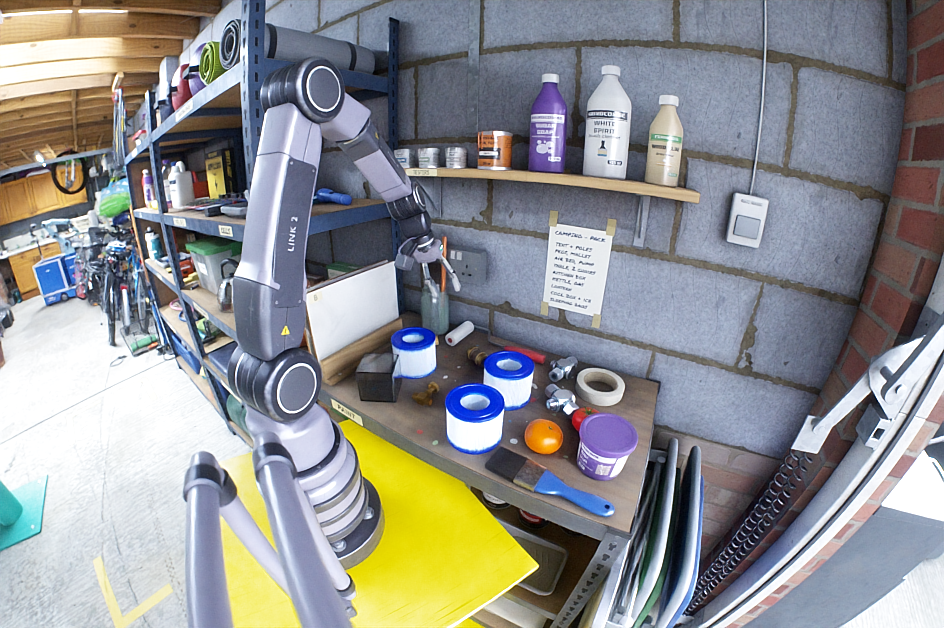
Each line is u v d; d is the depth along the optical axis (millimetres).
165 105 884
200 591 82
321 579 99
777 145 482
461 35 719
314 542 119
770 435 656
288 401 365
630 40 551
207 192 1557
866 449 373
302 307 384
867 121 360
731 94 495
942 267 259
